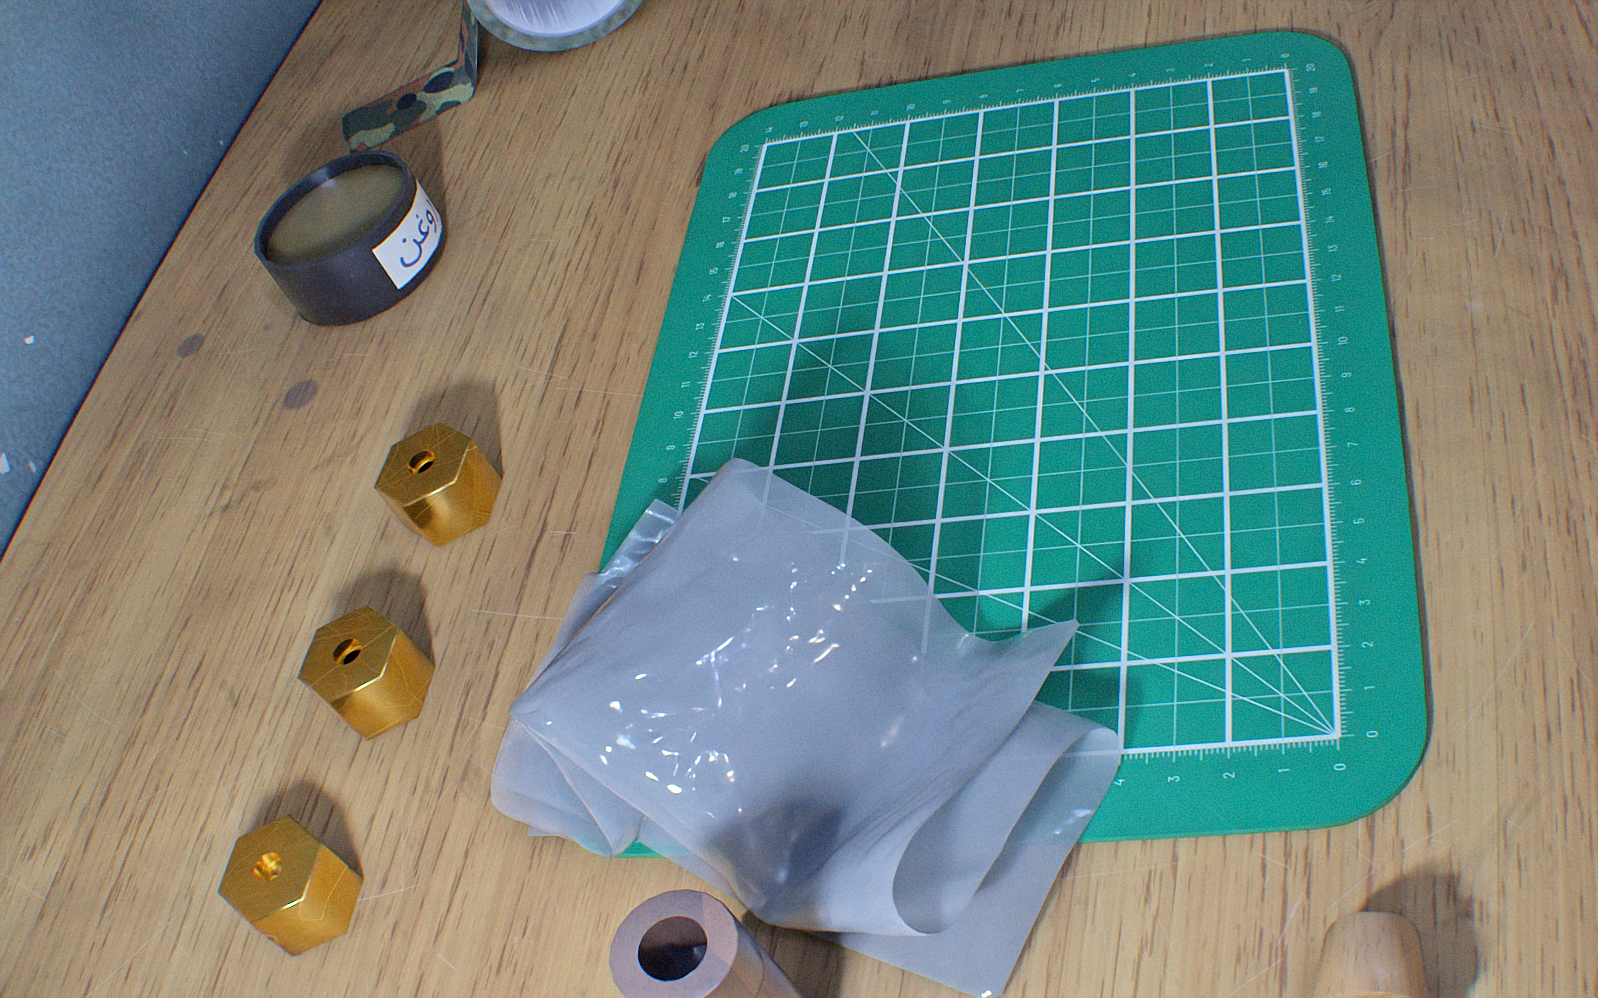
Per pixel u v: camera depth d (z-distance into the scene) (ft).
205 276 2.185
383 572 1.719
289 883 1.409
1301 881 1.221
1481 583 1.328
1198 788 1.288
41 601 1.871
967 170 1.823
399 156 2.212
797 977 1.298
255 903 1.406
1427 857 1.200
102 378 2.117
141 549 1.869
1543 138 1.613
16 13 2.058
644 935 1.134
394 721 1.574
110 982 1.489
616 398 1.774
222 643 1.728
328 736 1.601
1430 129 1.668
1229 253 1.630
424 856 1.477
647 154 2.033
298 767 1.588
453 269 2.008
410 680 1.571
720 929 1.118
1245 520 1.430
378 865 1.486
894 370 1.665
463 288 1.977
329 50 2.480
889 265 1.763
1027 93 1.877
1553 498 1.355
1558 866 1.160
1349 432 1.453
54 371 2.138
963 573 1.486
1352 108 1.709
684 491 1.648
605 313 1.866
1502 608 1.308
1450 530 1.369
